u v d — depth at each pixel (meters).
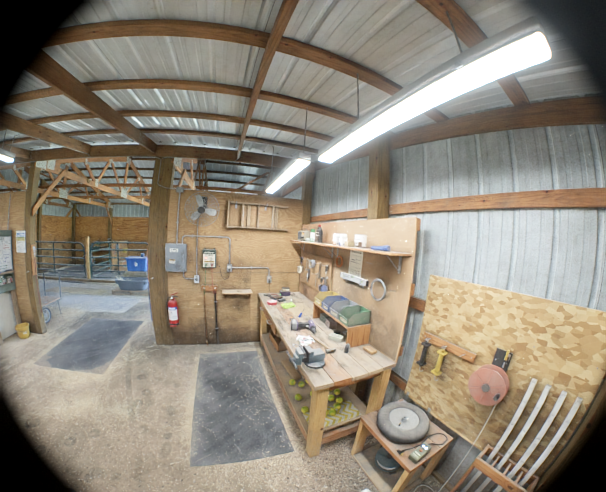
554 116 0.505
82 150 1.770
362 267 1.873
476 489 0.631
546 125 0.567
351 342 1.650
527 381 0.624
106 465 0.696
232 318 3.090
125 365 1.961
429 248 1.410
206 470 0.995
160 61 0.759
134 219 7.986
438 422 1.106
